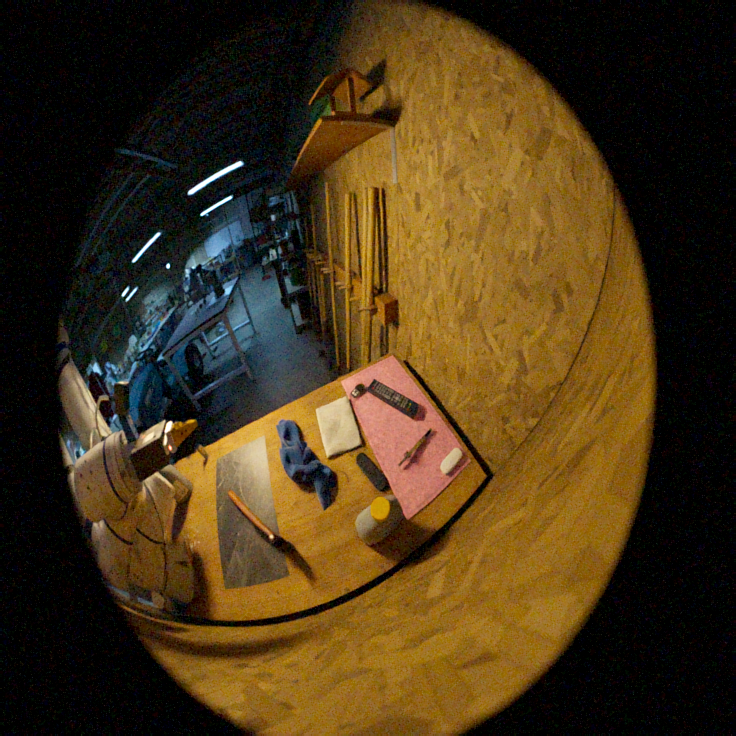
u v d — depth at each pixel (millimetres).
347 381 758
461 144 233
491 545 108
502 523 124
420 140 323
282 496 493
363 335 982
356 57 220
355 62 245
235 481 518
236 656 60
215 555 345
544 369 258
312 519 449
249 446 607
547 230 158
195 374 2203
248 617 245
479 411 503
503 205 229
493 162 193
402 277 693
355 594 368
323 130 361
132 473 107
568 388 156
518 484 165
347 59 248
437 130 260
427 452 534
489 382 439
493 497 250
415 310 688
